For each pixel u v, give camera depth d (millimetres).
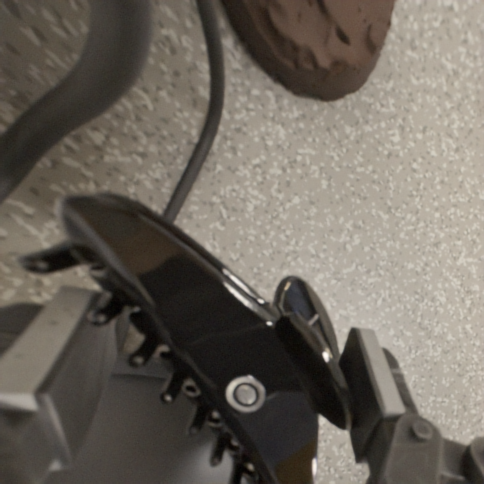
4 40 195
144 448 210
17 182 187
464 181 280
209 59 186
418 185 267
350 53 211
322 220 246
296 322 89
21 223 197
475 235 288
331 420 111
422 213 271
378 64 248
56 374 70
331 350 126
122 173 206
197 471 221
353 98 244
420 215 270
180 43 212
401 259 269
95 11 96
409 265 272
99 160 203
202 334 93
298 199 239
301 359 99
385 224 262
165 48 210
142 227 81
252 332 97
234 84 220
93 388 88
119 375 203
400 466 80
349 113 244
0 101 195
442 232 278
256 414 108
